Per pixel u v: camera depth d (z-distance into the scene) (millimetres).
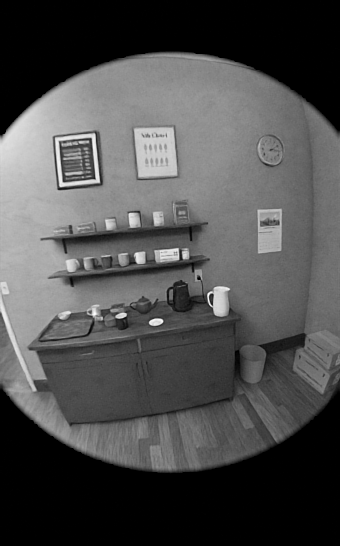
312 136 1640
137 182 1516
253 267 1838
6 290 1489
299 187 1760
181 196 1595
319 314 1891
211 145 1551
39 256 1495
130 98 1371
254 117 1557
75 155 1387
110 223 1400
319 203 1748
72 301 1612
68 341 1168
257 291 1899
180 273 1726
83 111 1333
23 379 1861
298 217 1820
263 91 1517
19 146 1296
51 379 1208
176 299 1482
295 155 1690
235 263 1797
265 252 1825
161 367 1322
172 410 1501
